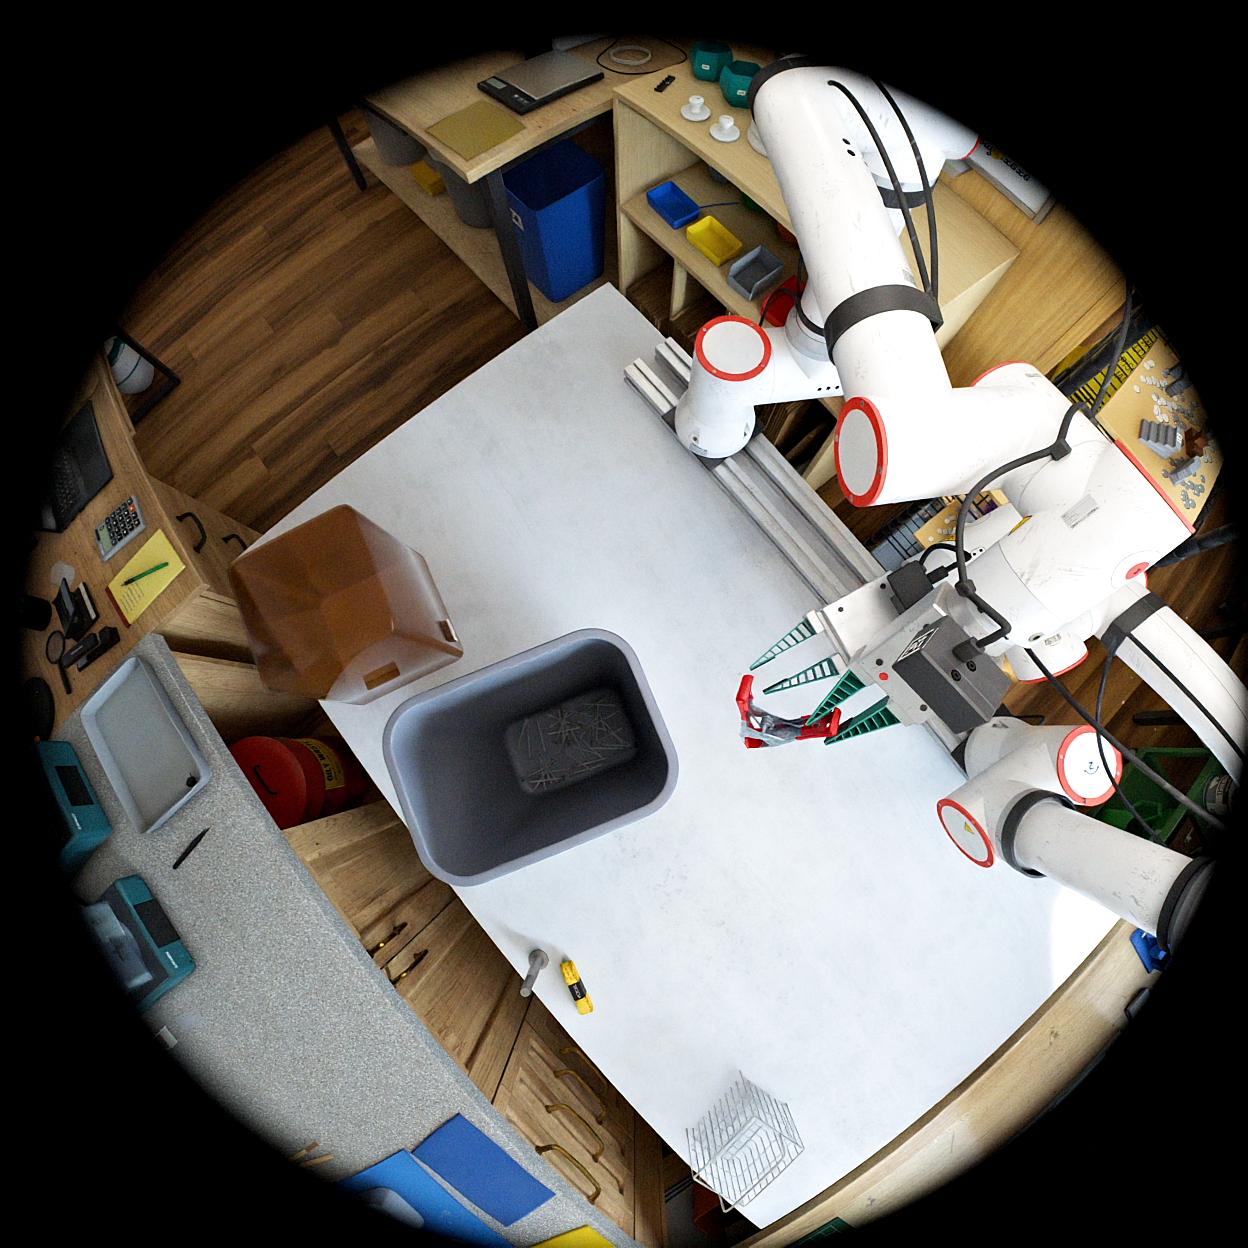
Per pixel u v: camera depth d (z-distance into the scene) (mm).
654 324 1625
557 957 913
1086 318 915
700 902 926
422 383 1947
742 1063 887
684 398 939
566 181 1574
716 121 972
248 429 1929
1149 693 1793
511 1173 832
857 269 367
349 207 2074
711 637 987
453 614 993
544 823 692
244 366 1967
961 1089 906
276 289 2017
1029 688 1797
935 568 552
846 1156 859
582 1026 897
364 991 878
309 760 1463
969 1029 891
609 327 1072
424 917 1239
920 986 903
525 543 1011
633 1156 1172
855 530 1871
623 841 940
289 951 886
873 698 972
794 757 959
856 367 376
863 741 962
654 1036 895
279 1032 865
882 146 334
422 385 1946
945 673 338
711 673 978
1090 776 700
